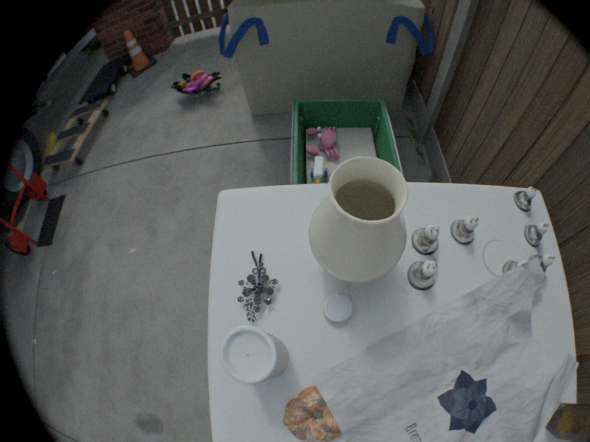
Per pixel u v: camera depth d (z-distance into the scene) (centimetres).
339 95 144.7
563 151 51.1
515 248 48.6
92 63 214.0
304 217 50.3
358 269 36.5
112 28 148.7
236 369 31.3
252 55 115.8
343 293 45.8
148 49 188.5
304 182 128.0
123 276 122.2
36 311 112.2
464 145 106.0
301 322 44.2
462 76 94.6
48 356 103.5
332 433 36.2
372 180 34.8
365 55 117.9
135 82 181.0
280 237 49.0
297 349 42.7
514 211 51.5
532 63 52.6
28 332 106.7
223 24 101.1
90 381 102.0
